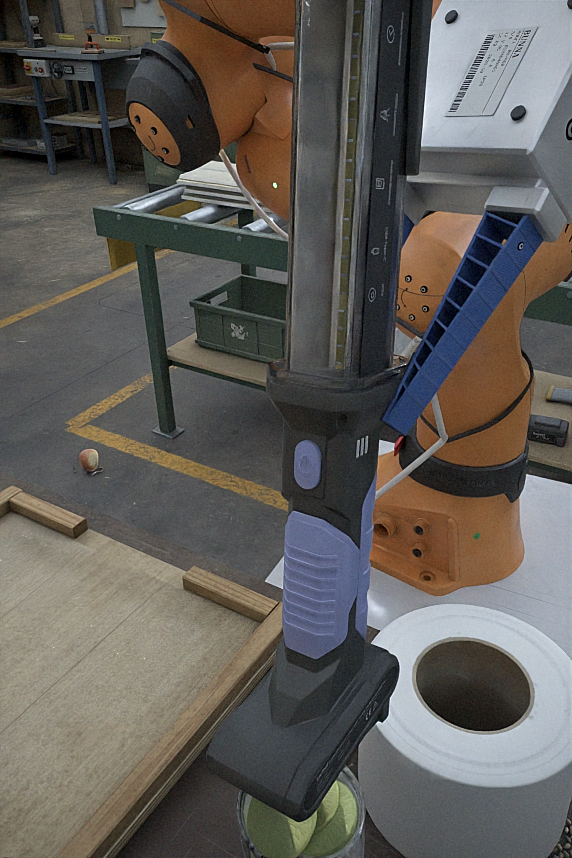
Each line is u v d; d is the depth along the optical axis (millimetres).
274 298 2767
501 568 814
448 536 782
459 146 323
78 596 753
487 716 596
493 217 319
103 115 5721
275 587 773
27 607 743
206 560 811
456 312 327
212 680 640
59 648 697
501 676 567
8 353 3393
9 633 714
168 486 2490
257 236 2143
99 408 2945
